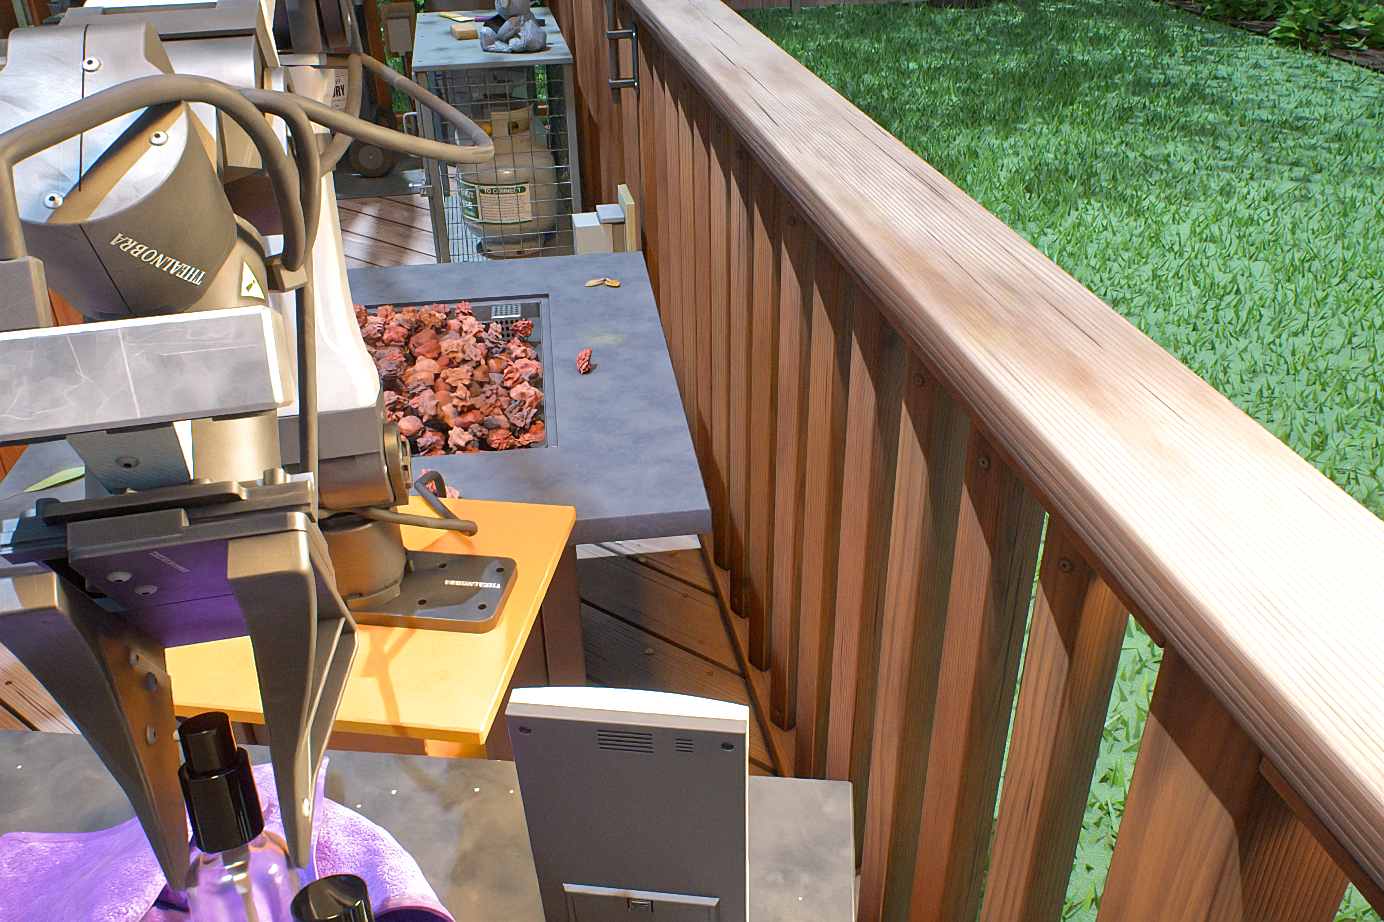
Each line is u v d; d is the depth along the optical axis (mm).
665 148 2302
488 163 3490
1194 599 562
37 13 4634
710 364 2082
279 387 280
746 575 1977
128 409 272
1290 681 508
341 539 711
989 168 6481
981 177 6434
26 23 9877
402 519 720
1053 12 10786
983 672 989
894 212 1059
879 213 1057
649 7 2029
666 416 1446
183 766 351
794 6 11019
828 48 9606
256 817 355
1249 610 552
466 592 749
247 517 317
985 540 917
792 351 1459
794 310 1429
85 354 269
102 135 299
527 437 1411
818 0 11071
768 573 1800
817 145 1254
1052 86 8186
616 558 2329
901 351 1163
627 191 2577
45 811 575
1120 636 836
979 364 788
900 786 1253
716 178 1782
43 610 295
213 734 344
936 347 855
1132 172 6482
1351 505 629
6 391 266
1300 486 646
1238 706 532
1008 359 791
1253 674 519
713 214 1817
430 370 1526
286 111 373
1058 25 10065
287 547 309
